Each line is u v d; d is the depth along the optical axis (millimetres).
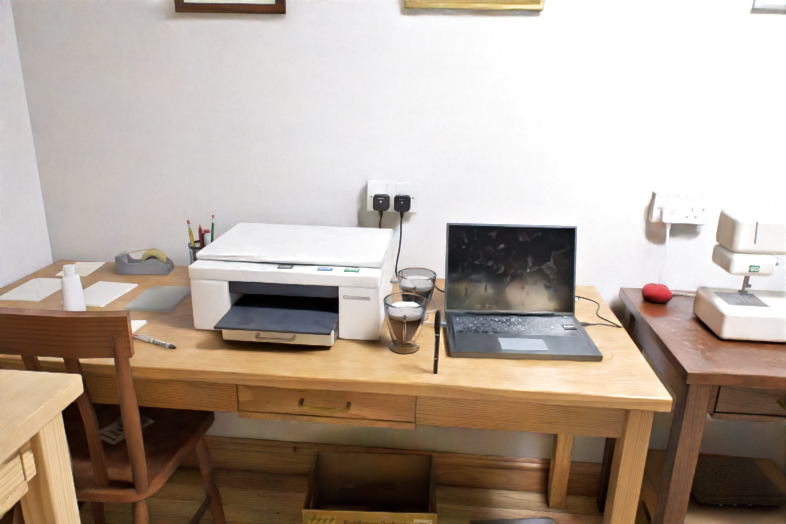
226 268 1316
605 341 1369
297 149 1709
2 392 793
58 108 1731
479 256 1471
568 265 1470
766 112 1574
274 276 1310
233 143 1719
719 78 1558
